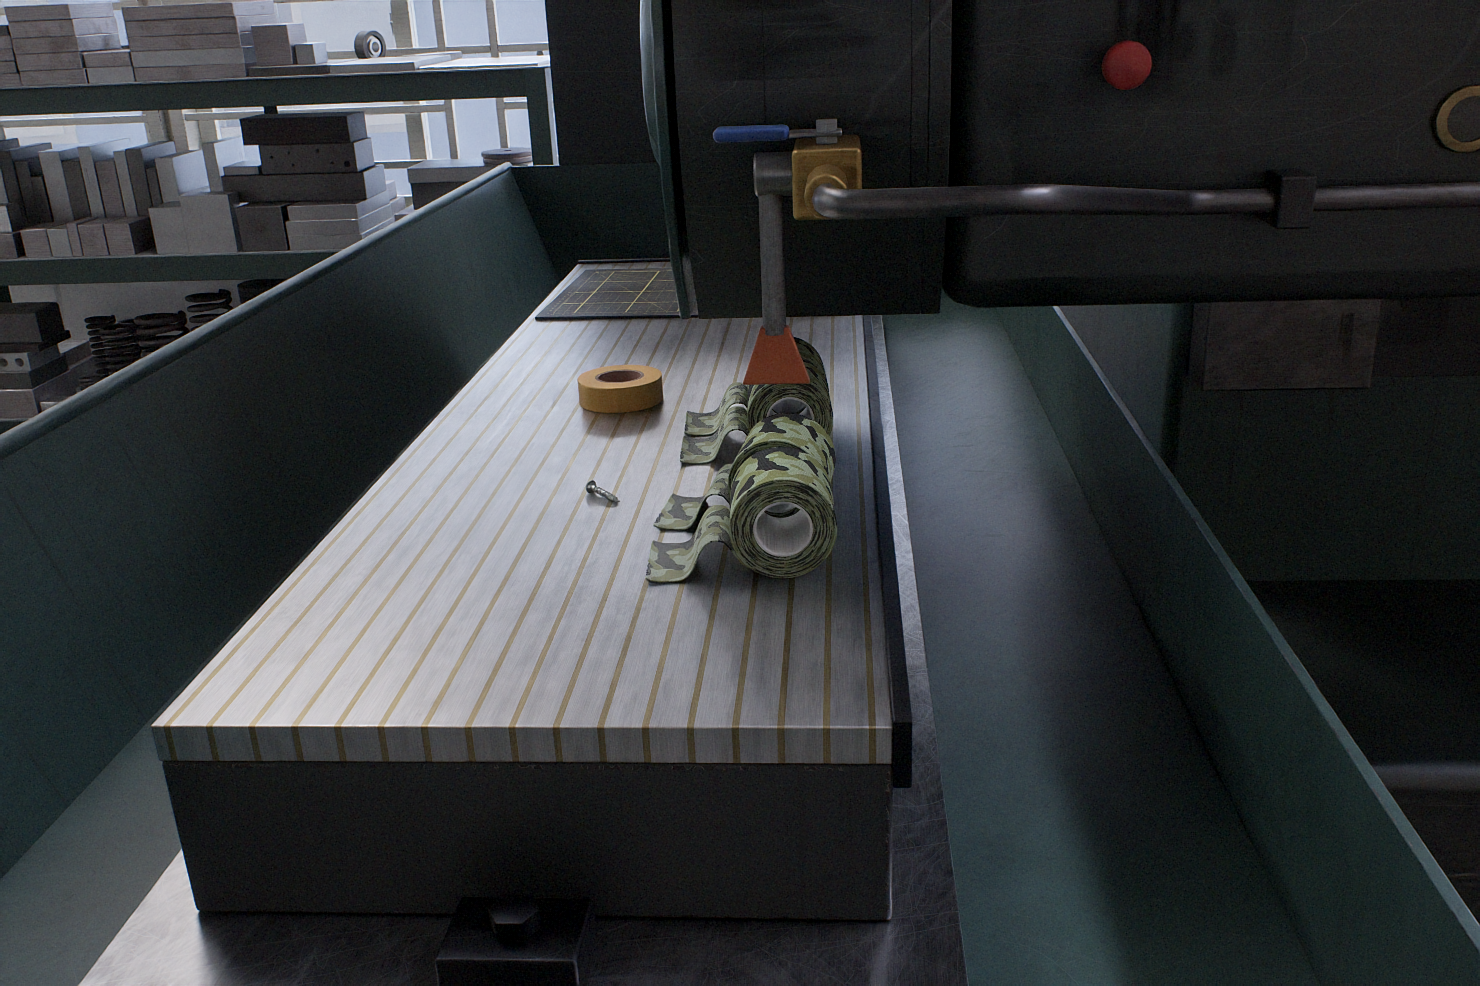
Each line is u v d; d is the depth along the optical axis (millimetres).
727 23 712
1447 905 433
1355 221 774
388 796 569
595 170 1909
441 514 782
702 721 549
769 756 548
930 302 808
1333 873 534
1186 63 749
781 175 710
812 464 693
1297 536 1204
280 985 555
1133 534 896
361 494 1148
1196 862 630
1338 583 1210
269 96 2778
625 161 1901
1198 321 1115
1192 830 653
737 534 669
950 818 671
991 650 836
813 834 561
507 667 601
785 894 574
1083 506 1055
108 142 3052
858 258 778
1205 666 721
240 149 3090
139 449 874
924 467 1154
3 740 686
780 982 544
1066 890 615
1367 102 749
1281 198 742
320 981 556
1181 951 573
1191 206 747
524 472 846
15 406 3097
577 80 1864
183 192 3028
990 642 846
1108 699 774
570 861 575
